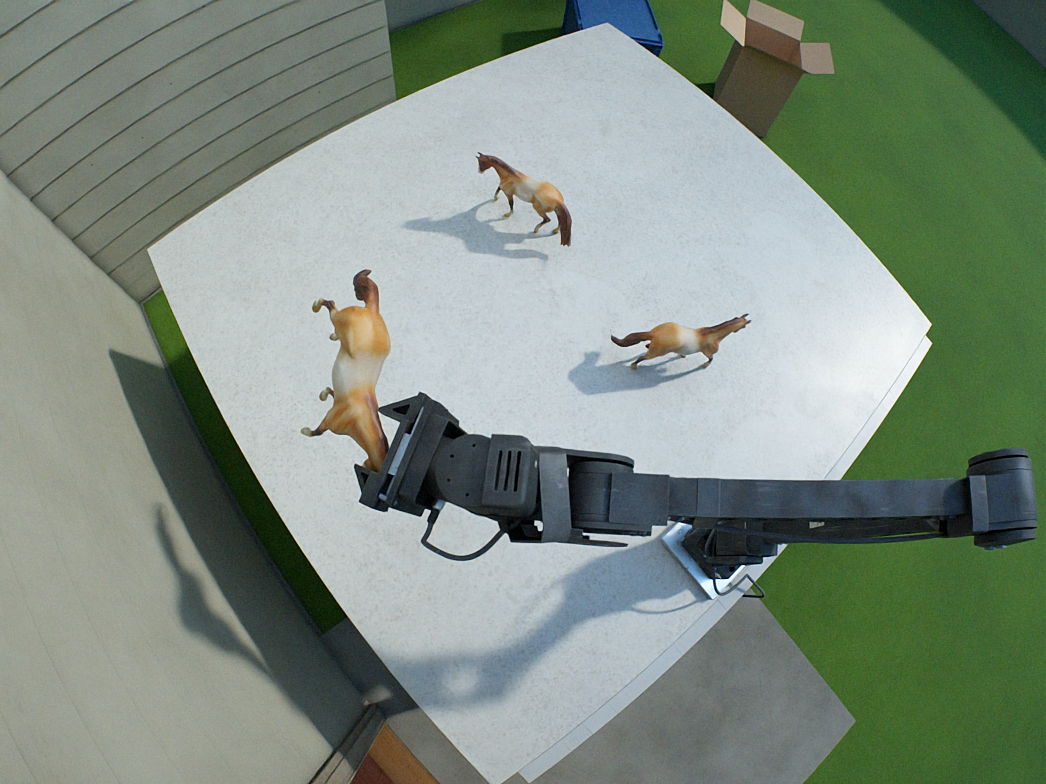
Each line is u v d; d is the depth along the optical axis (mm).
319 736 912
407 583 789
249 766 626
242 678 823
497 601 794
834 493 376
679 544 833
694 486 408
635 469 887
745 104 2099
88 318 1115
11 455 550
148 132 1177
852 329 1037
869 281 1093
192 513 1132
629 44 1305
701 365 965
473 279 980
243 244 967
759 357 985
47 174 1002
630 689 762
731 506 394
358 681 1332
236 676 805
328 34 1351
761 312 1021
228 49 1156
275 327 912
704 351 873
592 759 1309
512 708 735
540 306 974
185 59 1083
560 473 409
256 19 1137
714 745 1340
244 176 1601
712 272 1041
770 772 1310
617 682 762
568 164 1103
